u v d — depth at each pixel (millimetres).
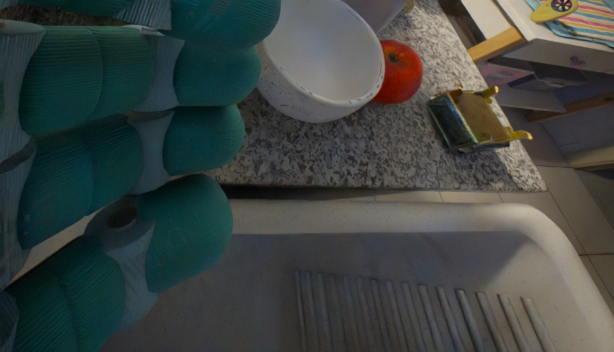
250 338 376
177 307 376
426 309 299
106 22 281
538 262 268
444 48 398
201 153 60
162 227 54
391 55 285
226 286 401
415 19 421
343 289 354
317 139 265
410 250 330
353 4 292
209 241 56
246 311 391
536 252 269
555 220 1222
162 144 58
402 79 267
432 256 316
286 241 424
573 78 1305
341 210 233
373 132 286
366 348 318
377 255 349
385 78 271
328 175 248
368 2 282
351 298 346
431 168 279
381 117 299
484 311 273
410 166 274
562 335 243
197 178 64
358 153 268
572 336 240
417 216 247
